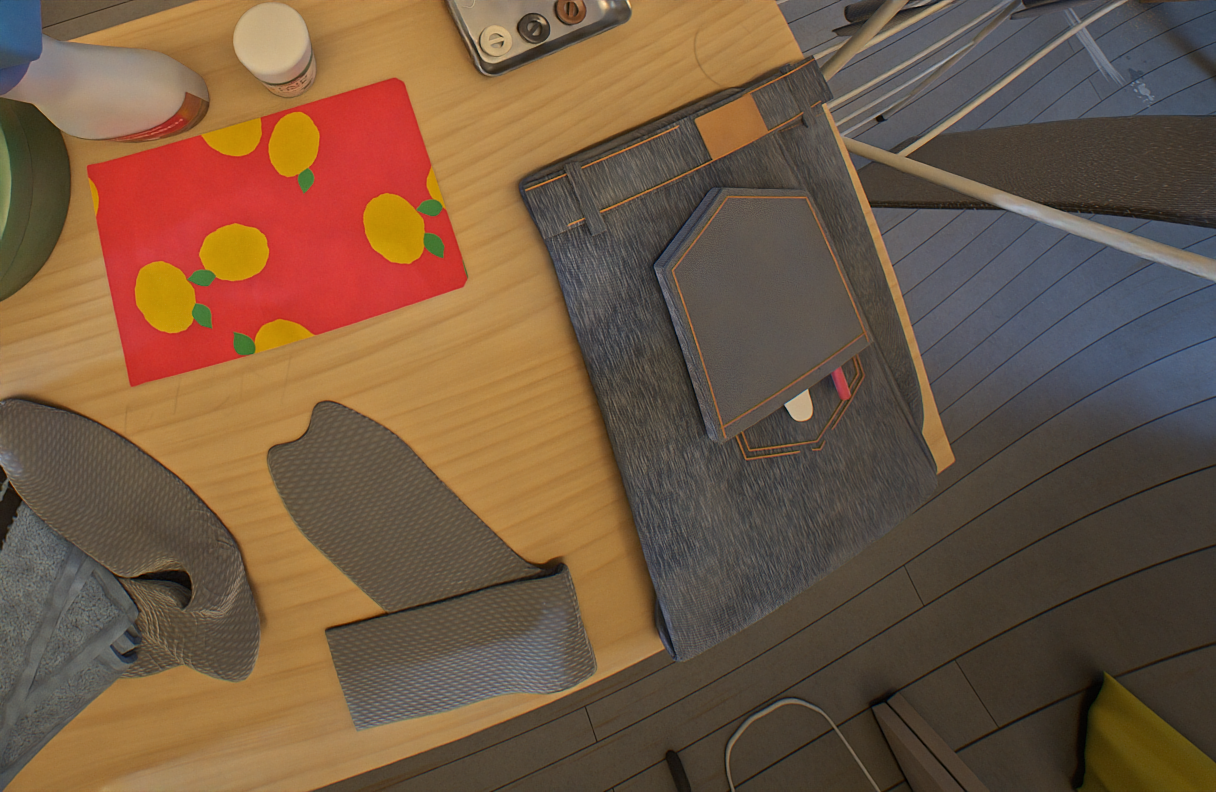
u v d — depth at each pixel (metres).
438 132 0.347
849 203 0.312
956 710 0.738
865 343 0.262
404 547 0.267
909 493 0.239
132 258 0.321
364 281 0.317
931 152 0.714
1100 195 0.390
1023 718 0.739
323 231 0.326
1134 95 1.118
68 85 0.211
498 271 0.320
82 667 0.213
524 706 0.234
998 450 0.862
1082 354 0.917
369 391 0.299
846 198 0.313
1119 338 0.926
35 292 0.315
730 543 0.241
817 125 0.329
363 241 0.324
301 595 0.261
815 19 1.199
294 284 0.317
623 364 0.283
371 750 0.227
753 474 0.256
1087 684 0.755
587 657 0.229
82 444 0.280
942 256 1.010
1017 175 0.503
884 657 0.757
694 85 0.355
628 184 0.309
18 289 0.311
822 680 0.748
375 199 0.332
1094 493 0.836
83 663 0.214
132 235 0.325
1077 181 0.425
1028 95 1.126
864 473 0.247
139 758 0.224
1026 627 0.772
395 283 0.316
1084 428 0.871
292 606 0.258
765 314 0.271
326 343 0.308
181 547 0.254
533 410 0.294
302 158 0.340
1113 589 0.793
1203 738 0.748
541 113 0.350
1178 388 0.896
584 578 0.260
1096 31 1.182
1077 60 1.154
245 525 0.274
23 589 0.225
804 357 0.262
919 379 0.285
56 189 0.316
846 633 0.770
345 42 0.366
